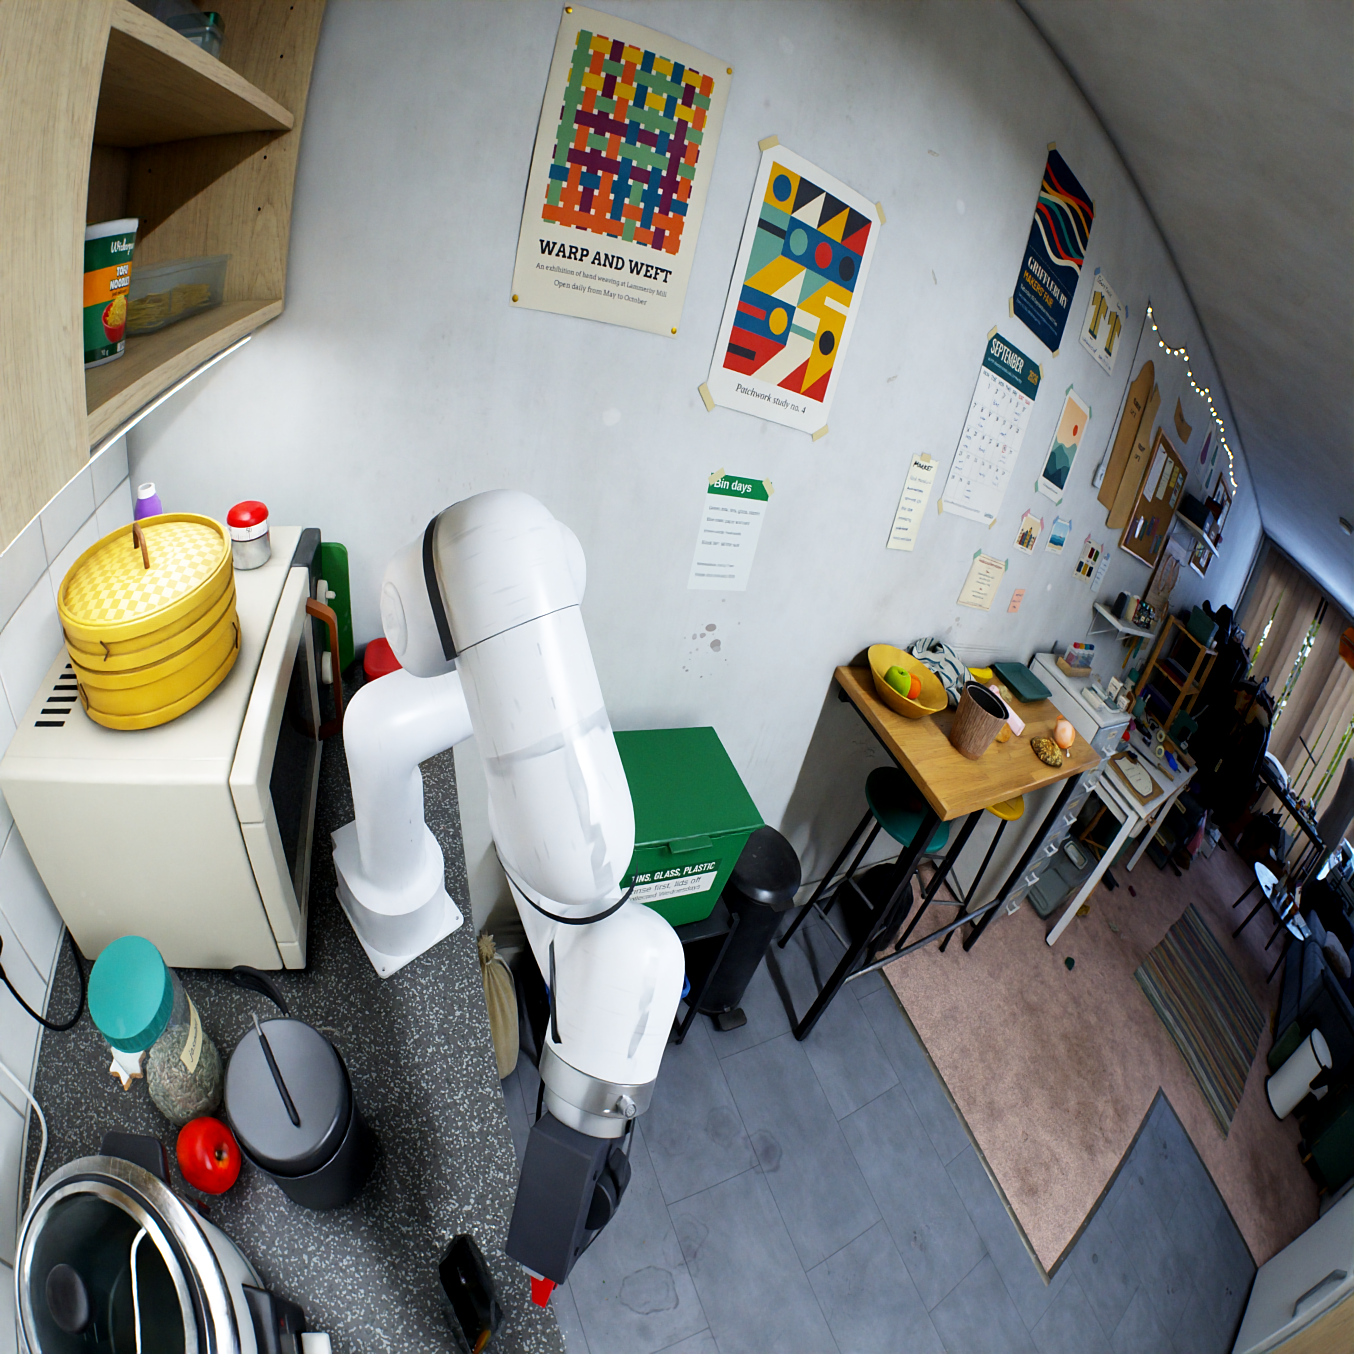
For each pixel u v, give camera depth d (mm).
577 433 922
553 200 711
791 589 1280
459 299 739
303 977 530
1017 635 1818
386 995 557
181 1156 295
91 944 381
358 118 538
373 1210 389
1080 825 3010
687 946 1628
